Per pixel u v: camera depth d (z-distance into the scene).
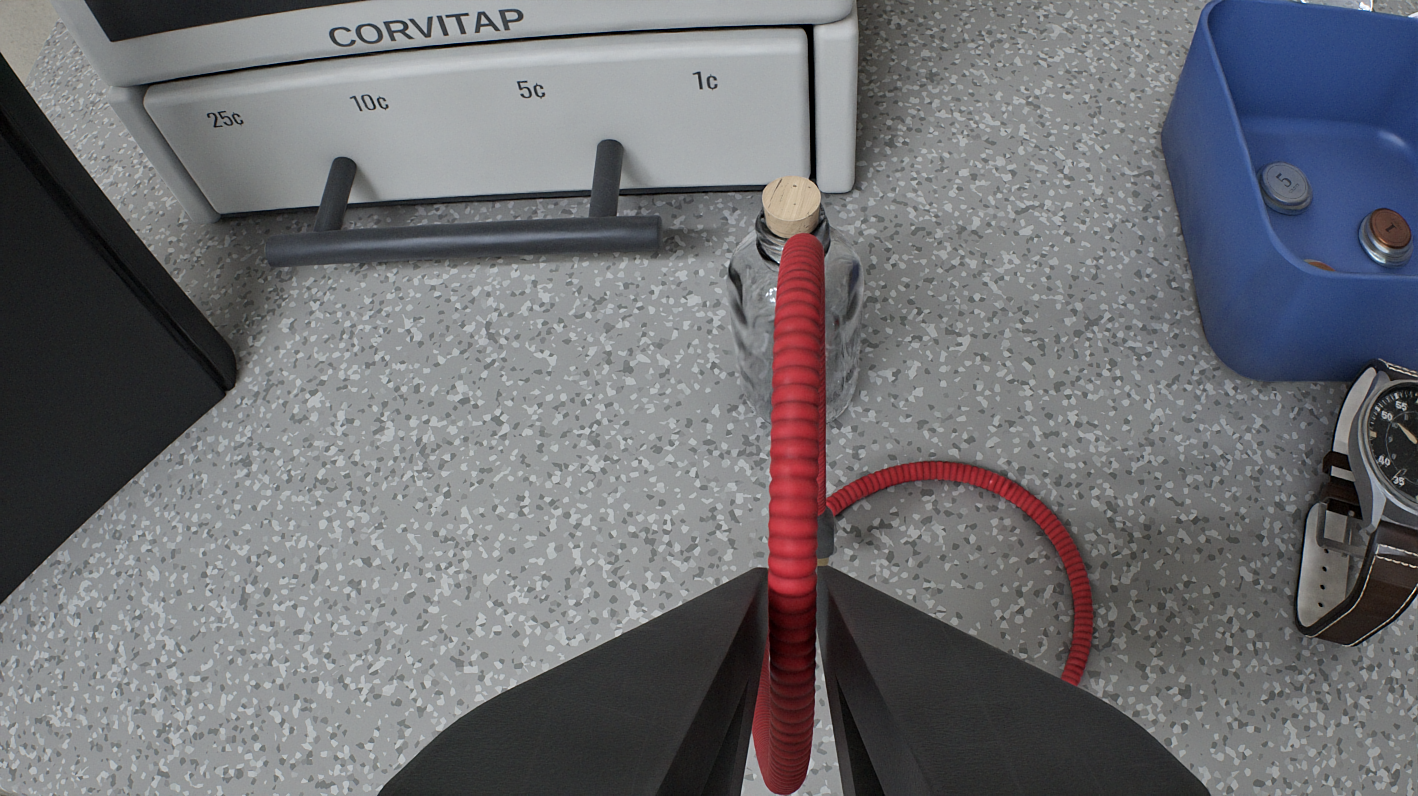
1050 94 0.421
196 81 0.349
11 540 0.344
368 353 0.391
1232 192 0.327
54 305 0.302
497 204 0.417
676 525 0.351
